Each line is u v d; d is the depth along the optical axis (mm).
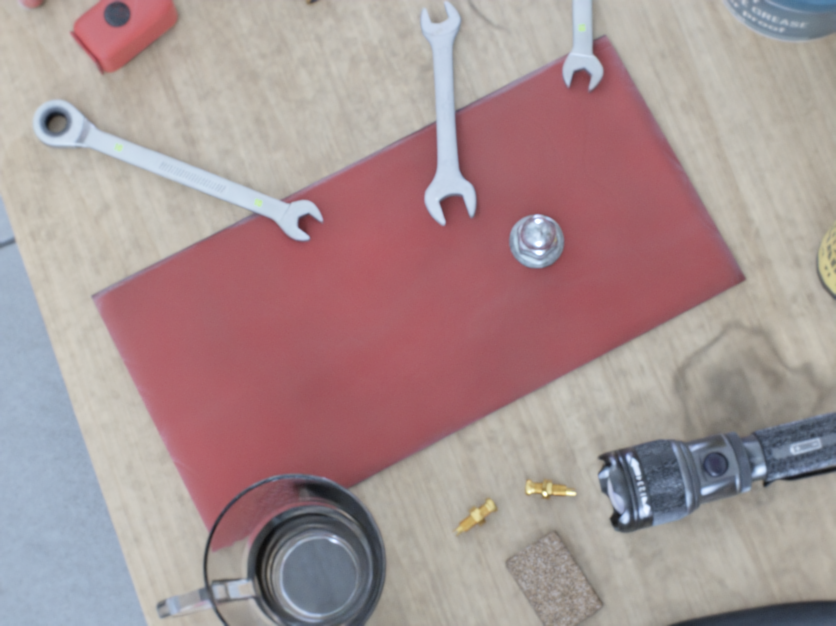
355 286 1071
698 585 1040
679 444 1022
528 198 1079
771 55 1097
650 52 1098
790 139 1087
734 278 1068
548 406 1059
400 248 1075
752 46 1098
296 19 1105
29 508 1957
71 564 1945
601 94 1090
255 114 1094
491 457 1055
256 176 1087
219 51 1102
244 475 1051
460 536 1046
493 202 1079
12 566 1946
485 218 1078
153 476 1055
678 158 1086
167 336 1066
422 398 1058
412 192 1081
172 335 1066
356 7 1106
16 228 1083
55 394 1979
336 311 1069
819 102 1091
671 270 1070
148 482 1055
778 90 1093
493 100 1092
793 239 1076
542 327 1064
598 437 1056
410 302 1069
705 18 1101
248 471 1051
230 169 1088
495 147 1086
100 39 1066
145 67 1100
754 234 1077
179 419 1057
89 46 1068
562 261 1072
